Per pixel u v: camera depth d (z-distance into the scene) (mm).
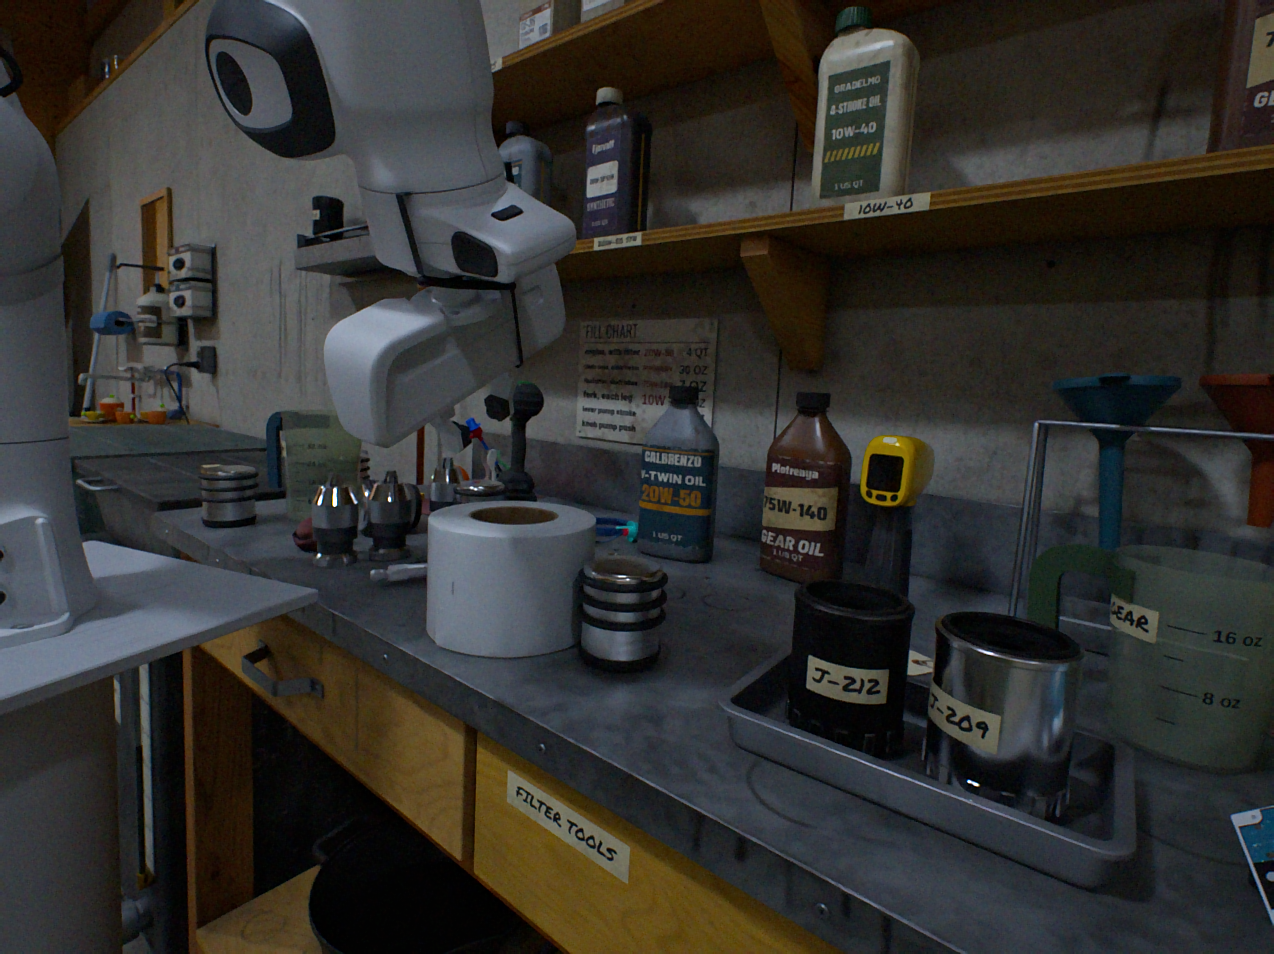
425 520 1040
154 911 1160
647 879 413
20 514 481
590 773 418
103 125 3260
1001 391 791
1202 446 676
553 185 1261
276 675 768
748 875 346
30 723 486
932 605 740
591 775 418
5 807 479
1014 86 768
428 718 565
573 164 1225
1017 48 764
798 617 435
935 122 824
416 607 656
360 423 408
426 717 567
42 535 488
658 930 409
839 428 922
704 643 600
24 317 476
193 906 1063
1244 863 343
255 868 1232
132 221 3024
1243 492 658
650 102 1104
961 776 368
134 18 3428
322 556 775
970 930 291
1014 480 787
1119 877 328
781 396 976
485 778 516
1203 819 378
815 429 786
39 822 497
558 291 520
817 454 773
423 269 394
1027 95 760
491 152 388
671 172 1084
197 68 2416
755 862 343
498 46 1344
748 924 366
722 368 1039
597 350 1202
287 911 1104
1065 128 738
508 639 546
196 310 2369
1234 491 662
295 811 1280
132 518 1253
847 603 448
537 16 1033
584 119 1202
